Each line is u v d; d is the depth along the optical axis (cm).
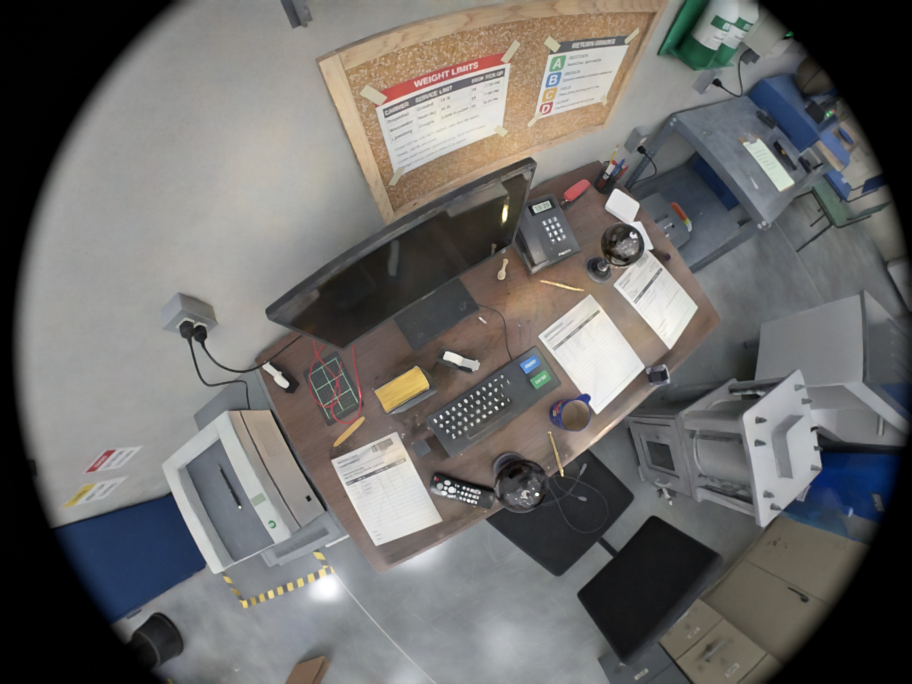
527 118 58.9
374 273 49.1
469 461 76.7
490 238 64.0
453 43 32.9
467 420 77.0
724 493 82.6
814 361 94.3
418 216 43.0
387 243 43.5
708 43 41.8
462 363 76.6
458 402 77.9
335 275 42.4
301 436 77.4
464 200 44.7
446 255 59.4
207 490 60.5
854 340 74.3
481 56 37.4
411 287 63.3
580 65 47.3
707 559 55.0
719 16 35.0
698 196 151.6
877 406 70.6
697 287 86.1
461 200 44.3
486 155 65.6
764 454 66.1
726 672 68.8
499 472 59.7
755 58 63.9
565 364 81.2
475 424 76.9
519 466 57.6
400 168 54.8
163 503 125.1
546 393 78.7
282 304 40.6
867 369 65.8
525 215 79.1
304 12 17.4
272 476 63.8
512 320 83.5
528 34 35.8
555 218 83.3
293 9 18.8
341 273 42.9
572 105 60.4
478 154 63.8
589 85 54.9
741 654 71.3
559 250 84.6
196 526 54.5
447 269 66.0
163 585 92.6
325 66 26.7
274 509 56.9
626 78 55.7
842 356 78.9
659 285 85.7
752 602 97.2
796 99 80.8
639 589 64.4
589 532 97.6
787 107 80.7
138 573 84.5
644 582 65.2
